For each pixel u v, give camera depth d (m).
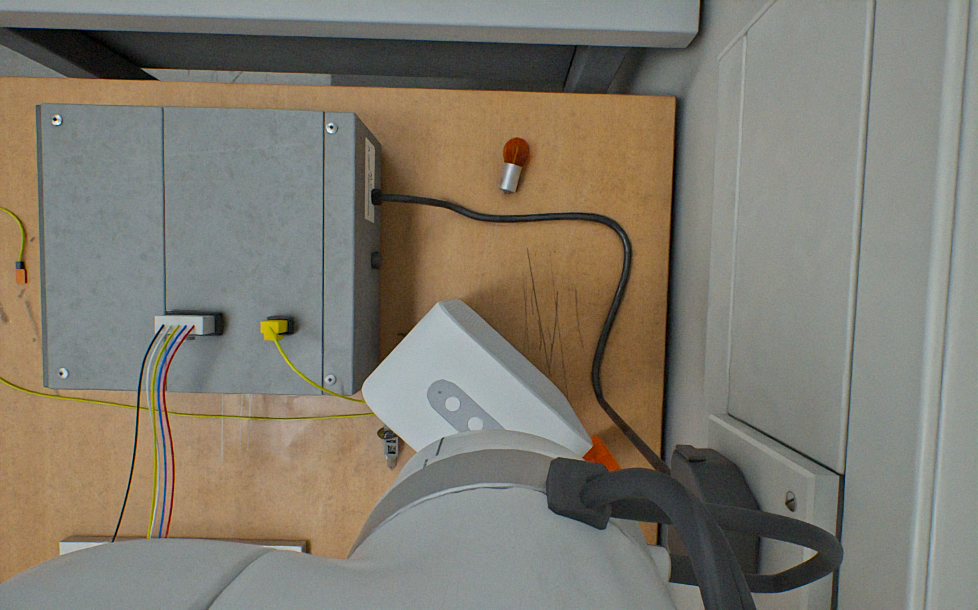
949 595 0.142
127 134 0.379
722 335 0.266
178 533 0.490
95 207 0.382
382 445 0.488
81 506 0.488
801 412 0.195
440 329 0.302
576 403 0.487
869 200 0.162
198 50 0.646
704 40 0.437
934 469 0.141
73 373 0.389
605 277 0.481
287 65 0.684
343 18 0.416
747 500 0.205
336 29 0.430
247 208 0.383
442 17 0.417
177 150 0.380
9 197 0.470
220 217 0.383
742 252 0.246
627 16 0.419
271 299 0.387
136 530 0.490
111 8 0.414
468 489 0.114
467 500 0.108
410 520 0.107
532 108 0.471
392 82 1.120
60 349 0.387
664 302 0.483
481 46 0.617
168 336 0.388
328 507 0.491
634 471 0.091
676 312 0.490
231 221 0.383
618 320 0.483
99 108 0.378
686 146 0.474
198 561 0.078
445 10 0.417
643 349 0.485
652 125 0.473
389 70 0.692
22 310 0.477
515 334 0.483
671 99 0.472
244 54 0.654
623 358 0.485
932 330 0.138
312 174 0.382
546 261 0.479
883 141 0.156
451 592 0.079
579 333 0.484
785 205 0.210
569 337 0.484
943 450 0.140
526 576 0.084
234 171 0.381
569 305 0.482
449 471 0.124
